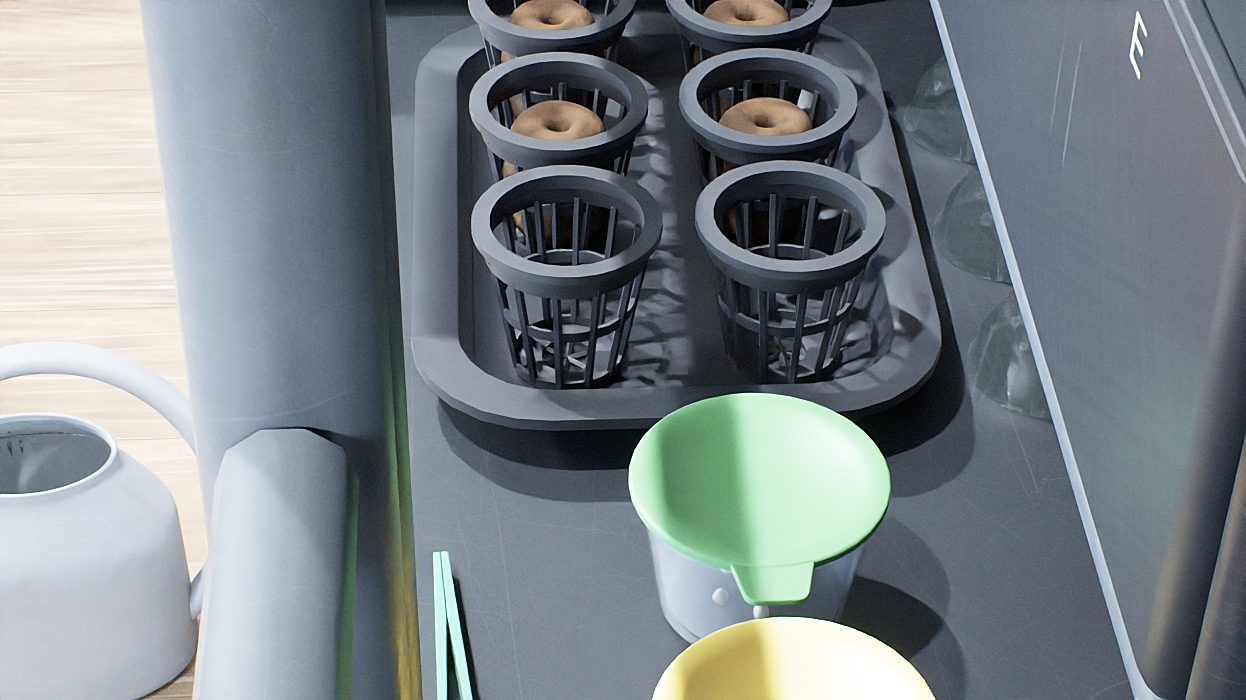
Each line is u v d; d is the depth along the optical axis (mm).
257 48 333
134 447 2120
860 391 748
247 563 351
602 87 821
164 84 343
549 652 692
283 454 370
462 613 703
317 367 369
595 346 757
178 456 2111
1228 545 406
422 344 763
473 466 752
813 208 777
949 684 684
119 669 1861
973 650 694
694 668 623
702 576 716
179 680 1909
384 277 377
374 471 391
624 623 701
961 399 780
